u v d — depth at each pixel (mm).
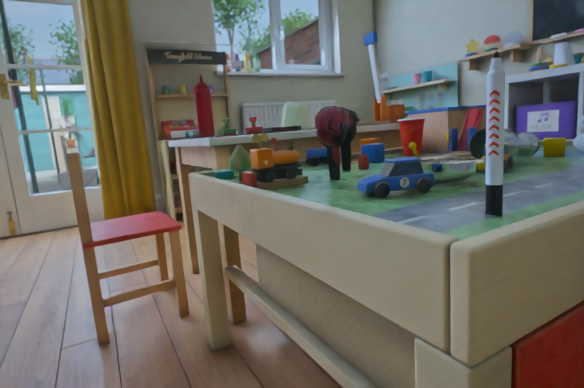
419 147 1034
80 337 1027
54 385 827
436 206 407
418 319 272
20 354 965
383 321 412
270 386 767
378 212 401
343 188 577
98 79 2225
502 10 2389
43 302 1286
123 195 2375
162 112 2529
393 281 290
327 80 3218
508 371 259
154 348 945
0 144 2263
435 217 362
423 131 1130
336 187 592
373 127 1181
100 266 1625
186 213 1398
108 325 1083
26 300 1314
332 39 3309
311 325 567
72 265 1670
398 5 3135
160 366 867
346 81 3320
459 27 2670
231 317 1034
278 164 645
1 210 2299
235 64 2808
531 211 356
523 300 259
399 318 290
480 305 233
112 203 2345
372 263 310
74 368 886
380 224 297
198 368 847
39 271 1624
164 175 2442
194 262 1433
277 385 769
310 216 392
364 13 3342
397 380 405
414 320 276
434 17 2842
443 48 2810
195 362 871
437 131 1076
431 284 256
